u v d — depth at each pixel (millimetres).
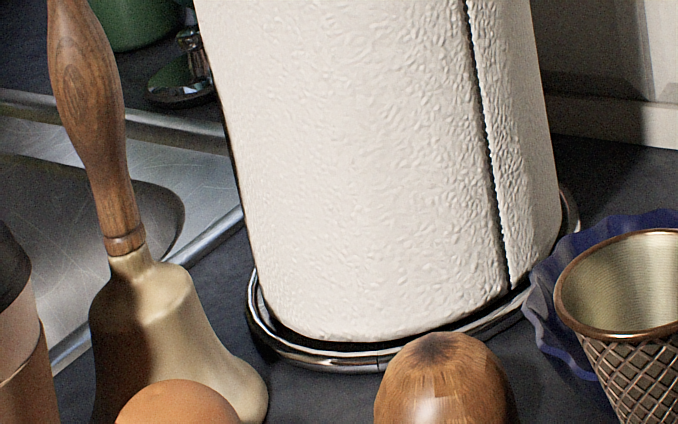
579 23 691
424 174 560
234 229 727
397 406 509
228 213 738
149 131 872
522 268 594
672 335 338
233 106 582
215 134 834
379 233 566
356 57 542
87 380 640
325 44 541
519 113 581
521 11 582
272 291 612
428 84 549
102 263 873
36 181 895
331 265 579
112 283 559
